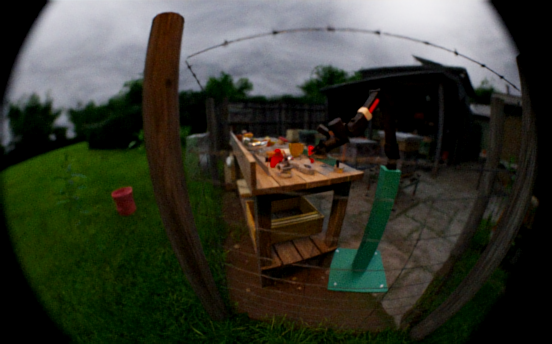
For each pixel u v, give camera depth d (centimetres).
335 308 67.3
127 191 168.2
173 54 32.1
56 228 70.5
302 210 141.1
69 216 103.9
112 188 216.0
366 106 63.4
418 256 87.0
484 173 49.8
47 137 1180.1
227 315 60.9
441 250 80.3
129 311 45.1
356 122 63.6
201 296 50.7
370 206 184.3
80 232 88.3
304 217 110.7
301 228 106.0
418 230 118.7
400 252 99.3
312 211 122.8
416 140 153.2
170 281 81.7
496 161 37.3
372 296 68.4
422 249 92.5
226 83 2647.1
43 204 91.2
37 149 796.3
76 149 903.5
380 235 79.6
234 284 90.5
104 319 29.6
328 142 69.7
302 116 658.1
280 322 62.4
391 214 158.6
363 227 145.9
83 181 229.0
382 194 74.8
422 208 155.3
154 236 124.3
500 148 33.1
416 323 34.0
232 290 85.2
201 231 138.7
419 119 429.9
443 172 279.9
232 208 195.3
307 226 107.0
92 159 463.7
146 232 129.8
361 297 70.5
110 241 99.9
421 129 427.5
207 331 49.2
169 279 80.5
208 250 121.6
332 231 91.7
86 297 34.2
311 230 109.2
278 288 88.1
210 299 52.5
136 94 913.2
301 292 83.6
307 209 131.3
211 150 222.4
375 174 197.4
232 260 113.6
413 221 135.5
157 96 32.3
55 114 1089.4
